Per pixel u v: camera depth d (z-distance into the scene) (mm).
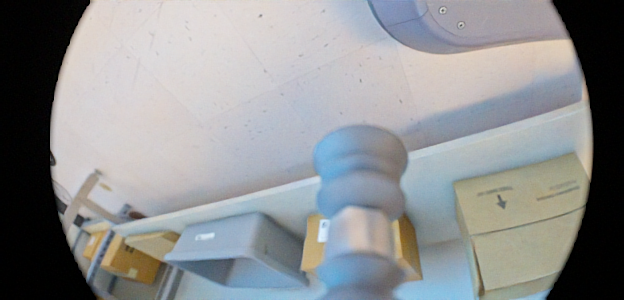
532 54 483
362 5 460
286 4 470
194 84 629
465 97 588
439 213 624
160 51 562
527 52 482
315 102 641
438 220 652
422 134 691
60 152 952
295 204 648
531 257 353
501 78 538
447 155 463
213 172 920
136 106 702
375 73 566
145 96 671
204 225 774
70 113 749
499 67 519
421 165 491
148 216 1324
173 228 876
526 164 462
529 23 220
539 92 548
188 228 808
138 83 637
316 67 568
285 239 746
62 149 930
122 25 512
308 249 612
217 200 1080
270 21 498
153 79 625
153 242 935
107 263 1083
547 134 399
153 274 1284
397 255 484
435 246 791
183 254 692
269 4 472
